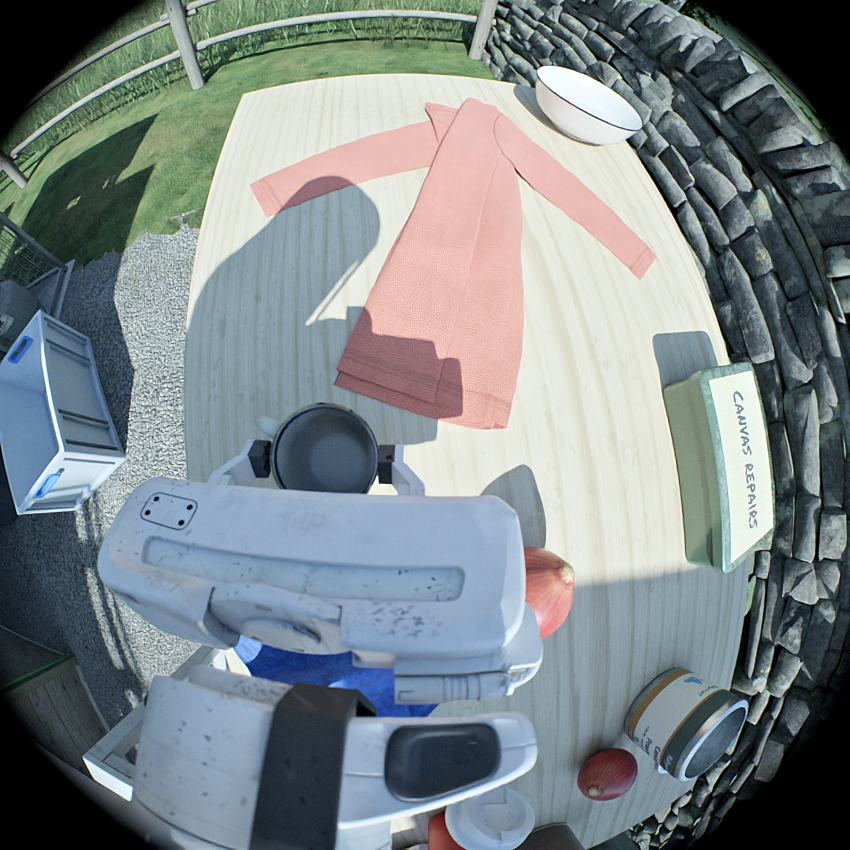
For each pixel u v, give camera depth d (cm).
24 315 75.9
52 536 81.1
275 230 28.4
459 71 141.3
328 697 7.1
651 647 26.2
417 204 29.0
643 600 26.9
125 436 93.2
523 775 22.6
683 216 75.4
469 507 15.2
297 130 30.9
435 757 6.1
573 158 34.7
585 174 34.4
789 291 48.9
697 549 26.2
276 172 29.3
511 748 6.2
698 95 47.7
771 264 52.0
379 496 15.6
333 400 26.7
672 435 29.5
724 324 72.4
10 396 65.5
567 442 28.3
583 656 25.5
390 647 10.1
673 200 75.9
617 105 31.9
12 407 65.5
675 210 83.3
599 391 29.4
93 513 86.8
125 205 105.2
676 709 19.5
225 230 27.9
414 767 5.7
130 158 109.7
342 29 137.7
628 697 25.1
